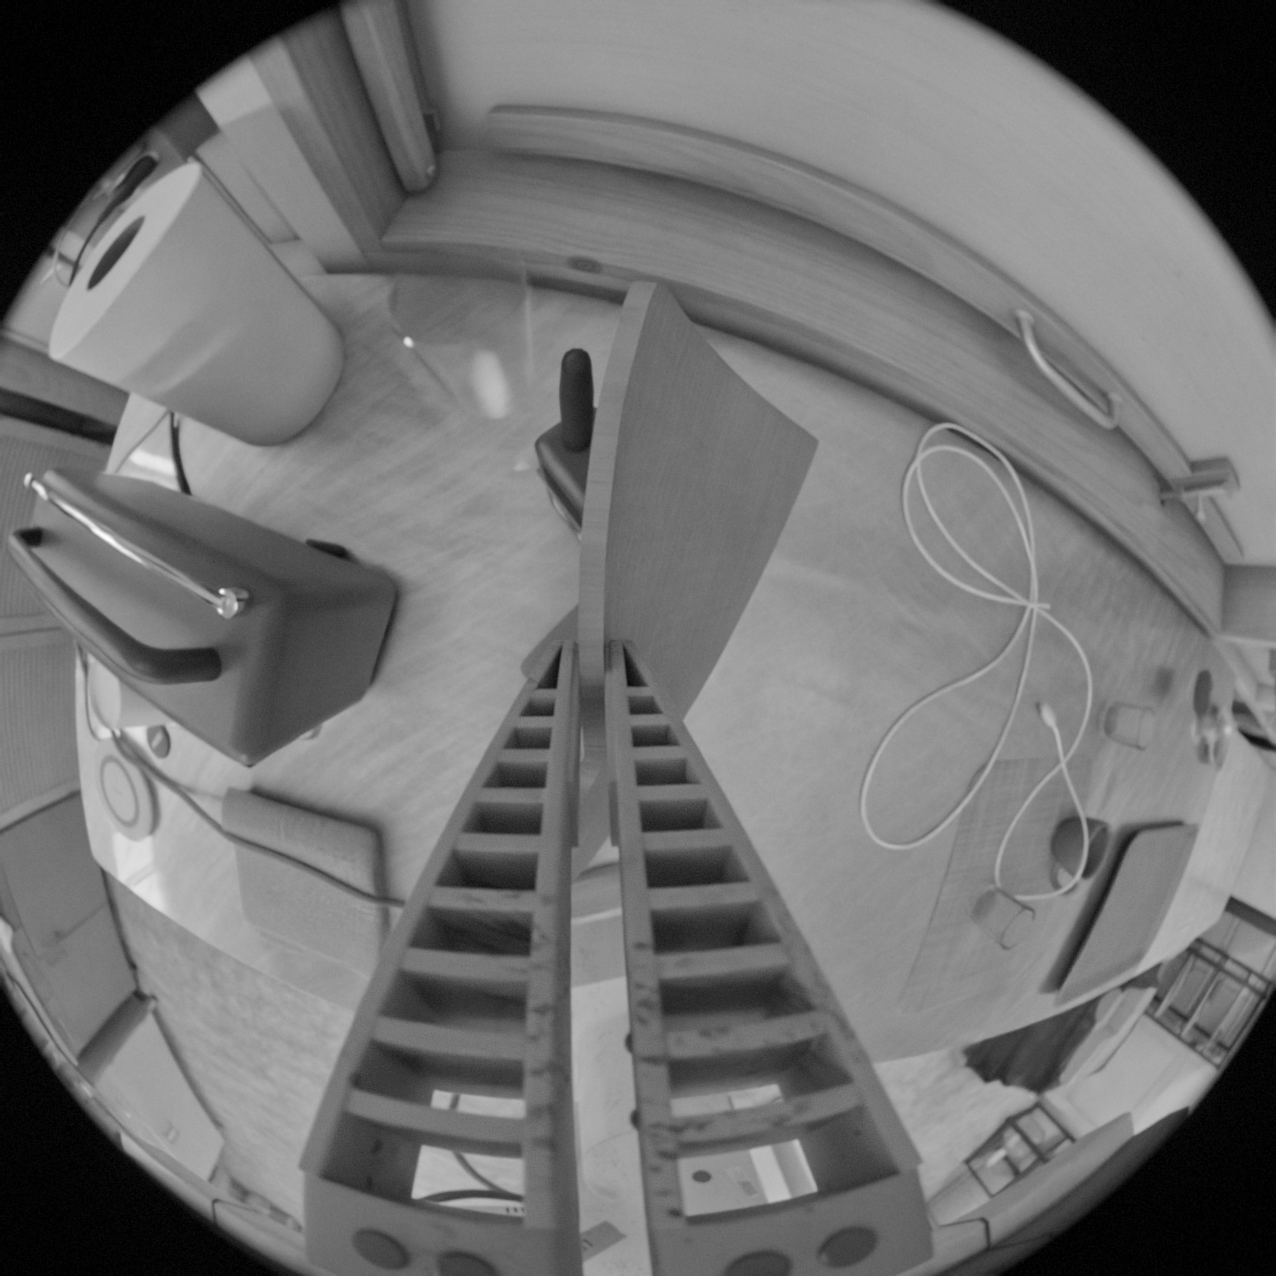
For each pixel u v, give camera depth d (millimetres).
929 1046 413
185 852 314
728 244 280
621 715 79
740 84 156
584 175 264
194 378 172
